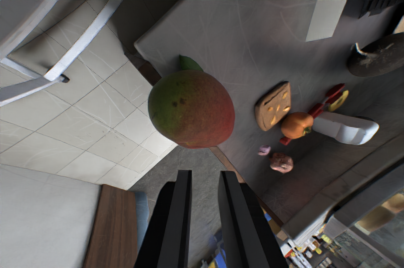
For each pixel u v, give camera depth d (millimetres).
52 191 939
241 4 199
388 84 626
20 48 709
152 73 186
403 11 374
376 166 438
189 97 119
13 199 806
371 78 528
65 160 1003
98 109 934
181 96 117
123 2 767
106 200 1129
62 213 894
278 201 618
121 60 865
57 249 784
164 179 1560
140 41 165
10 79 740
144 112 1080
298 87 362
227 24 202
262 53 255
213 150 328
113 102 952
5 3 213
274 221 497
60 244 803
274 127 409
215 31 198
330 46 337
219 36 204
